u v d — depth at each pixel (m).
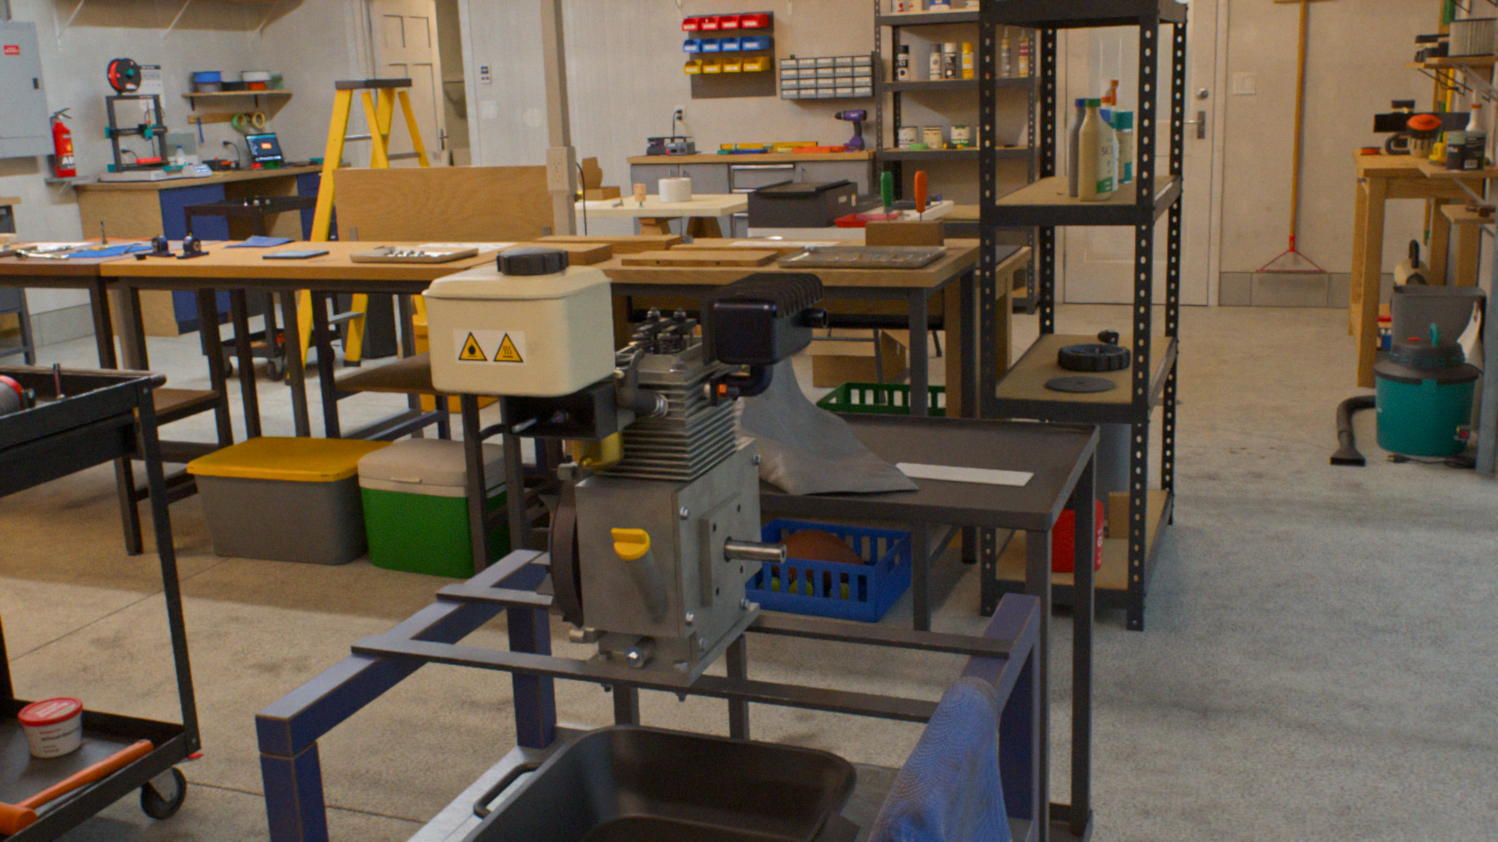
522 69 9.156
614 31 8.874
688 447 1.333
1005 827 1.282
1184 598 3.645
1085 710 2.214
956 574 3.886
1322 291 7.759
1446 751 2.792
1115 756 2.826
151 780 2.669
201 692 3.309
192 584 4.054
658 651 1.388
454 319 1.222
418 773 2.872
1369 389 5.846
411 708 3.177
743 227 8.382
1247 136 7.717
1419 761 2.757
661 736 1.616
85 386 2.620
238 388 6.793
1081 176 3.330
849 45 8.373
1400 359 4.861
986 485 1.895
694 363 1.369
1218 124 7.742
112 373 2.682
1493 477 4.572
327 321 4.596
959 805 1.167
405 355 5.260
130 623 3.768
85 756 2.710
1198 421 5.437
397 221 4.613
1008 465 1.987
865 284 3.285
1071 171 3.456
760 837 1.568
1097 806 2.638
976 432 2.176
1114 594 3.450
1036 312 8.018
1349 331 6.999
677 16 8.707
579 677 1.391
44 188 8.156
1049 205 3.301
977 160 8.260
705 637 1.391
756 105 8.657
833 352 6.129
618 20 8.849
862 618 3.570
